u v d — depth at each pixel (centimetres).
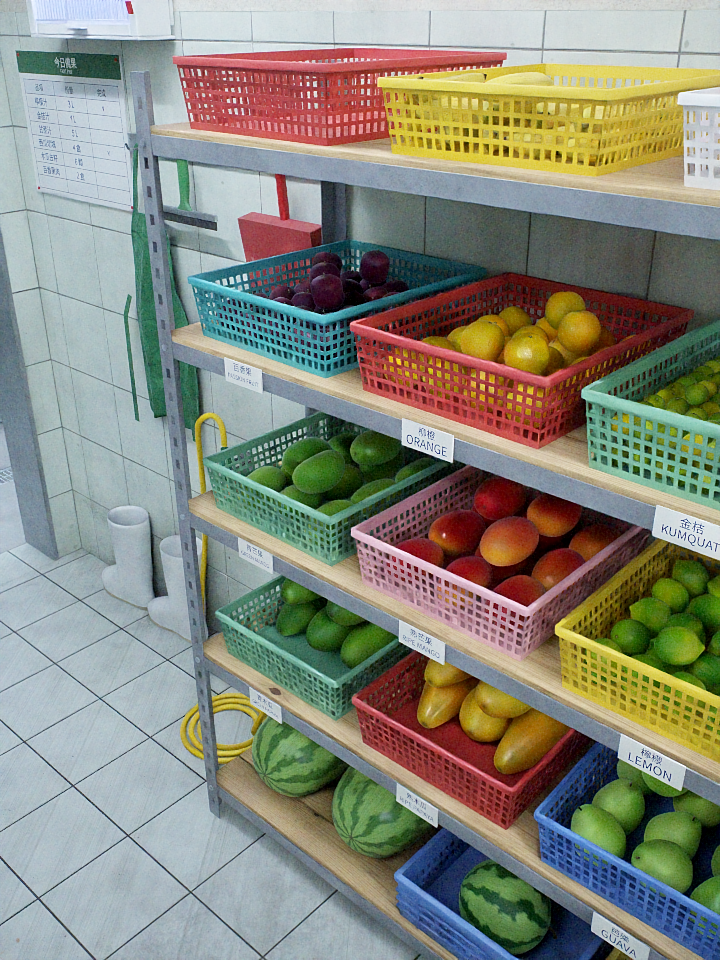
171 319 184.8
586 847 152.0
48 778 252.2
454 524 175.6
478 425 140.5
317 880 222.2
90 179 270.5
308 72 138.0
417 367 144.3
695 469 117.6
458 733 191.2
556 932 195.4
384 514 172.6
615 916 153.0
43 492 338.2
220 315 178.3
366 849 206.7
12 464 347.5
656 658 144.1
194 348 178.5
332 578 174.2
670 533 119.6
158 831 235.7
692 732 132.1
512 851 164.9
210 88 155.2
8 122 289.2
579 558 165.8
